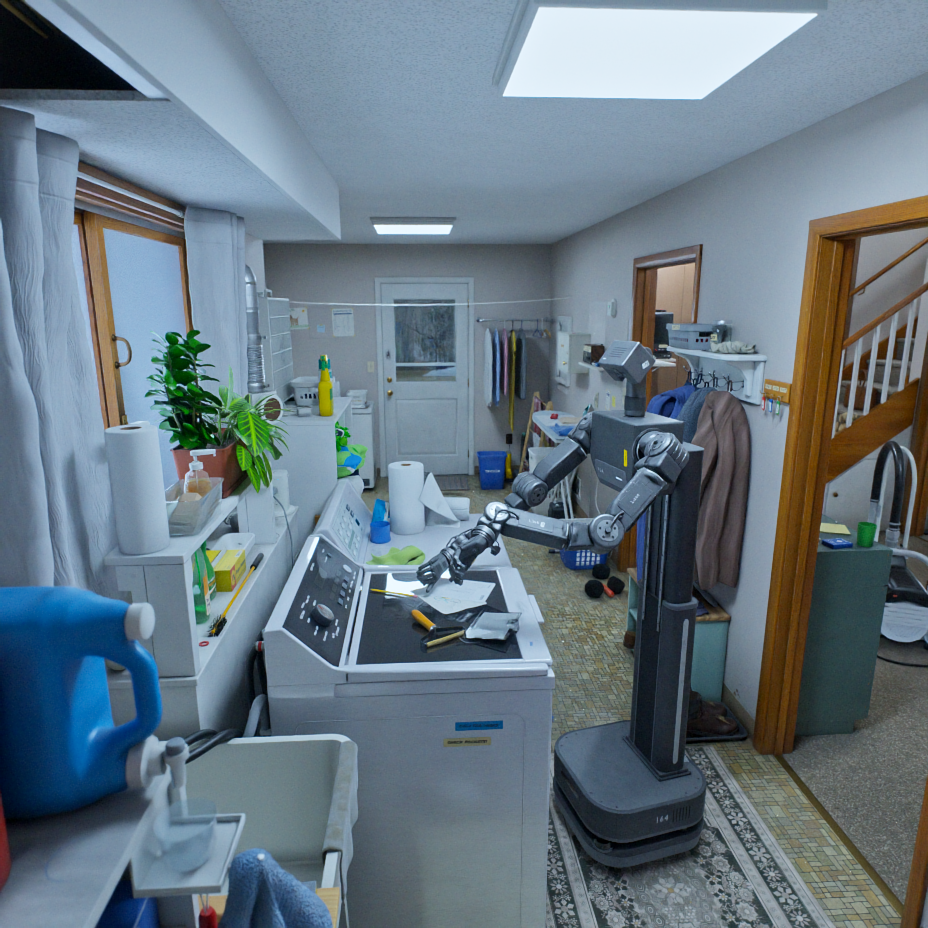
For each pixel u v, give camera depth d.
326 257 6.768
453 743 1.679
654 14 1.324
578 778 2.275
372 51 1.659
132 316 2.025
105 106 1.182
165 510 1.526
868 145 2.061
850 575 2.733
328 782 1.561
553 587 4.431
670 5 1.295
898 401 5.249
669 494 2.044
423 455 7.309
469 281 6.900
